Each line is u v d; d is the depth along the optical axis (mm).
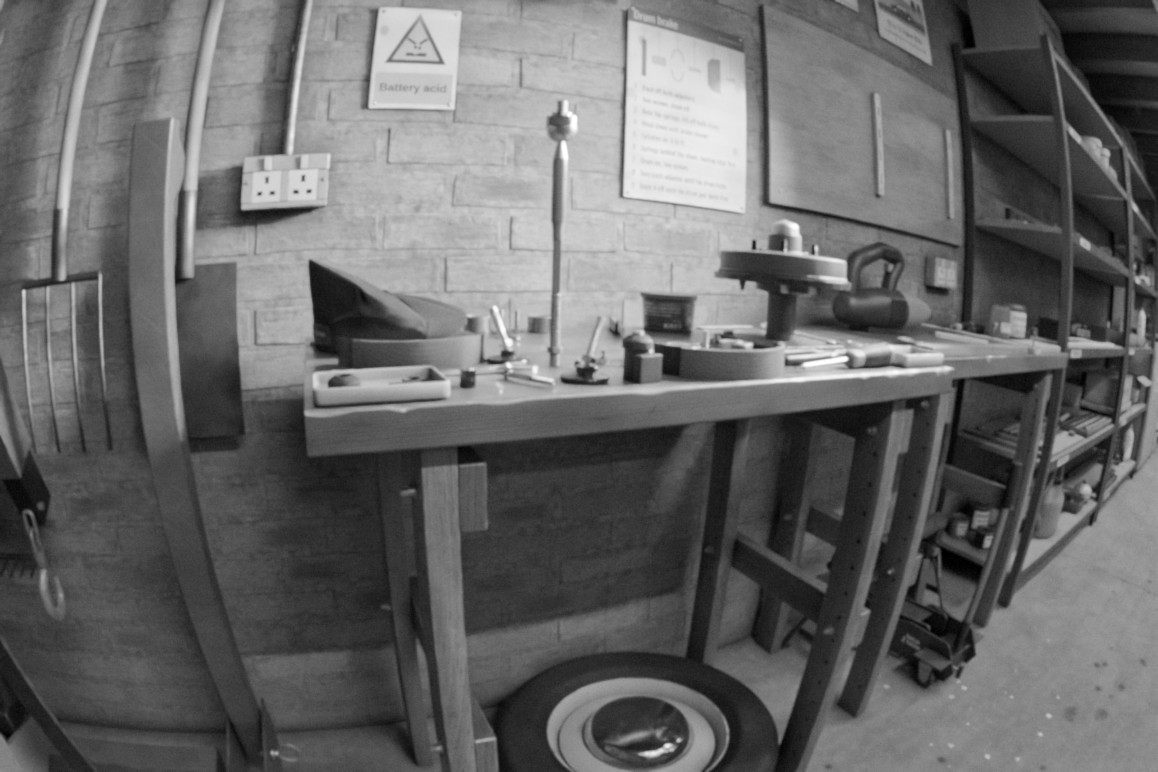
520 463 1174
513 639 1250
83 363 797
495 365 661
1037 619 1388
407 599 967
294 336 959
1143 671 915
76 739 649
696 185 1196
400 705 1175
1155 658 936
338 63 881
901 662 1347
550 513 1221
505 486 1172
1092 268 1978
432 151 986
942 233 1561
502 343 711
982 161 1656
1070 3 1279
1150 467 2632
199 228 850
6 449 556
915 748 1006
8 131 614
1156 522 1828
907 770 943
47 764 416
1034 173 1871
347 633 1097
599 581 1307
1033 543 1678
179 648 951
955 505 1930
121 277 803
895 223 1455
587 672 1217
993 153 1687
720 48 1154
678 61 1122
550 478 1206
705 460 1352
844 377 714
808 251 1360
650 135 1133
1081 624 1280
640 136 1125
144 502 888
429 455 550
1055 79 1143
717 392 634
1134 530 1814
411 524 1109
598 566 1295
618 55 1077
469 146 1010
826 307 1418
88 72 673
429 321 753
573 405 570
